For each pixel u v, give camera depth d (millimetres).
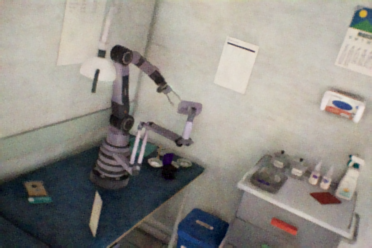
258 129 2483
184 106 1654
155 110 2771
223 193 2678
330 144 2316
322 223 1918
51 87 2019
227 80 2499
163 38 2632
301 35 2261
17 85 1816
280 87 2372
